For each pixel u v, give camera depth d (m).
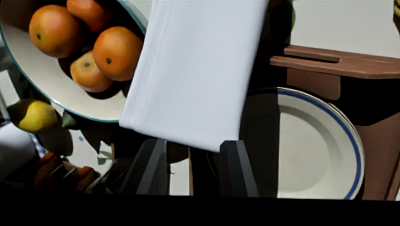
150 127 0.370
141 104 0.376
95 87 0.507
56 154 0.692
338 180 0.443
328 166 0.449
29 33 0.531
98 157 0.666
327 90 0.423
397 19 0.368
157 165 0.114
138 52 0.459
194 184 0.565
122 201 0.071
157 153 0.122
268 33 0.430
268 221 0.066
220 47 0.351
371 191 0.458
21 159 0.708
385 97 0.400
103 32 0.461
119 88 0.535
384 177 0.442
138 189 0.097
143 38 0.479
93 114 0.515
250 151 0.489
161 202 0.071
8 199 0.071
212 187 0.570
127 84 0.531
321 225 0.065
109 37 0.449
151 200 0.072
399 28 0.370
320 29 0.403
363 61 0.373
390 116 0.406
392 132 0.413
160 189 0.123
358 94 0.410
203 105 0.355
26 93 0.671
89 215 0.067
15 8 0.503
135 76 0.384
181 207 0.070
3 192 0.074
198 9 0.358
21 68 0.528
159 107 0.366
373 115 0.414
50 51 0.488
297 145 0.455
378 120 0.414
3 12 0.497
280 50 0.412
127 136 0.586
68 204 0.070
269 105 0.438
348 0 0.379
